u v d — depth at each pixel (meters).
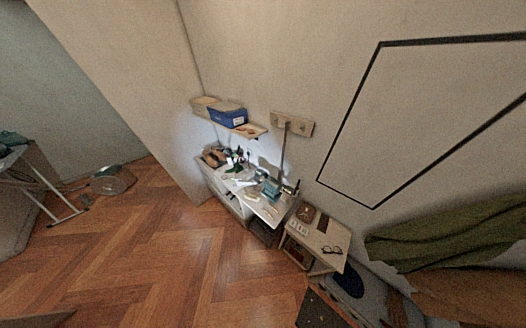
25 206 1.567
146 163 2.607
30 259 1.235
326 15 0.393
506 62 0.253
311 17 0.419
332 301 1.083
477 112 0.307
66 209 1.699
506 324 0.379
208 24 0.724
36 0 0.494
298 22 0.449
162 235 1.479
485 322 0.437
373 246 0.661
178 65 0.952
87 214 1.652
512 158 0.306
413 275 0.620
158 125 1.025
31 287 1.075
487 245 0.354
